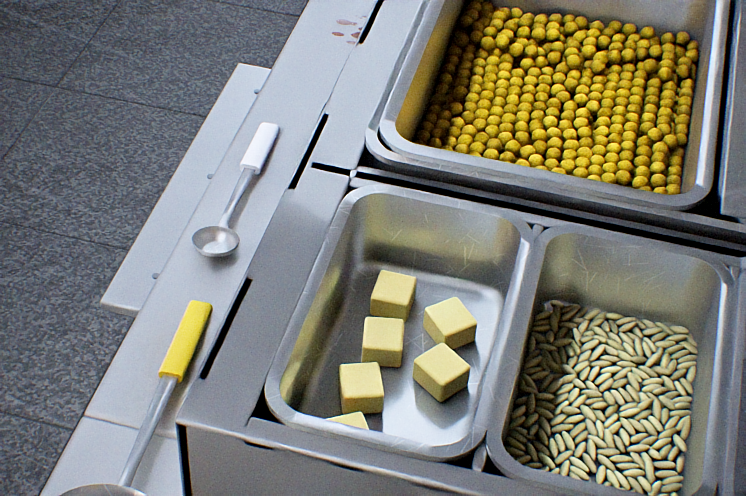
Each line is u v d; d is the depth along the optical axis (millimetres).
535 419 687
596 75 914
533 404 692
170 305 989
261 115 1162
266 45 2784
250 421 615
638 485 657
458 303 729
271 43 2790
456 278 761
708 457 605
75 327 2173
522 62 916
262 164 1099
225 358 643
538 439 682
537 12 963
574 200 729
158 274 1050
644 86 905
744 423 694
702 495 589
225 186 1090
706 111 784
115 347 2145
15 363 2110
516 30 938
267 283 682
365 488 609
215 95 2649
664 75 904
